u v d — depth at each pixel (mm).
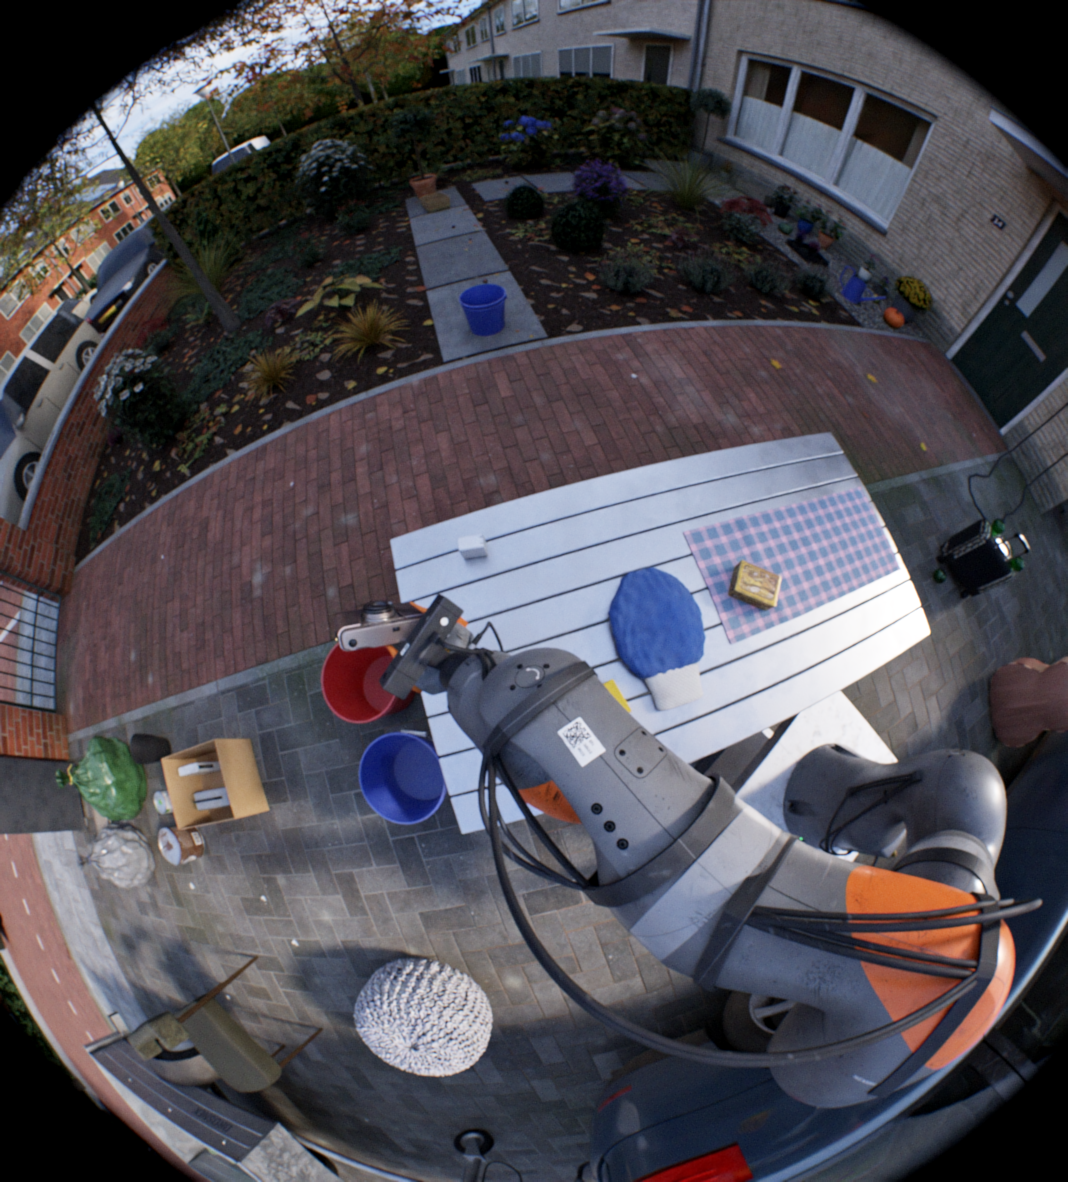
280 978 1022
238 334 2176
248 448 1771
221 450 1790
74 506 1676
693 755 650
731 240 2359
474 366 1839
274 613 1501
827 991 115
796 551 748
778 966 141
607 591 736
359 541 1573
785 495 789
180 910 1072
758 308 2020
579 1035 988
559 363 1829
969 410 1865
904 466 1661
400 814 1098
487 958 1112
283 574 1546
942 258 1431
